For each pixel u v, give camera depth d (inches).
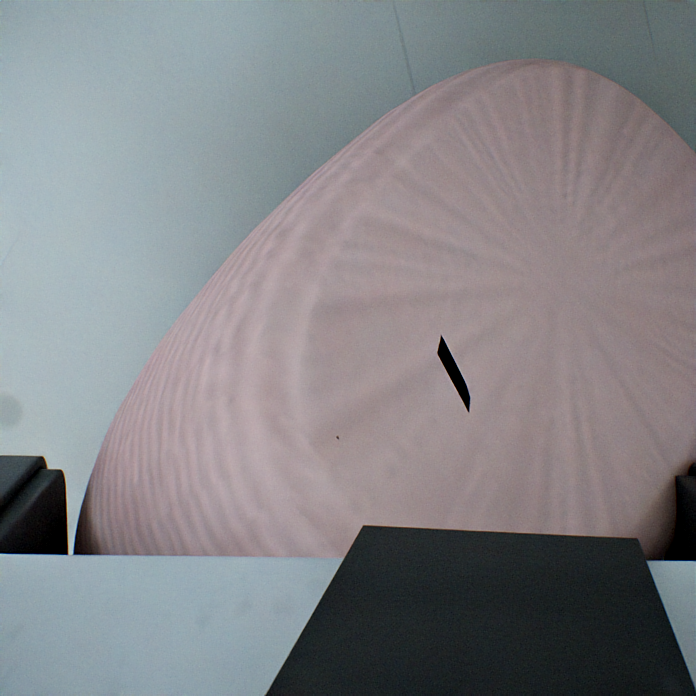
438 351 4.96
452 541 2.64
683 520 5.19
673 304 5.98
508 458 4.84
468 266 5.33
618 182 6.29
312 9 7.48
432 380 4.85
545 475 4.90
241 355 4.59
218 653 2.15
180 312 7.78
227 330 4.71
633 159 6.49
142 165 7.63
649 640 1.99
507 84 6.25
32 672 2.07
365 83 7.56
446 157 5.66
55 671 2.07
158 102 7.56
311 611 2.35
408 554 2.52
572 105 6.46
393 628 2.03
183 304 7.78
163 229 7.69
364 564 2.43
